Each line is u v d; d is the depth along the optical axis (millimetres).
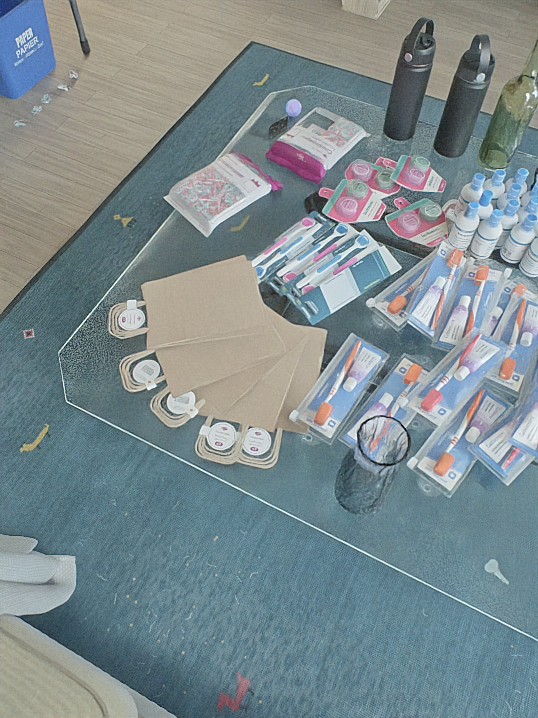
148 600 1184
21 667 760
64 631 1153
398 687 1107
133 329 1010
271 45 2214
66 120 1975
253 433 916
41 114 1991
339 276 1067
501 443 874
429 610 1178
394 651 1139
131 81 2091
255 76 2094
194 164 1853
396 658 1133
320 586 1200
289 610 1176
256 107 2008
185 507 1283
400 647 1143
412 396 954
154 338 993
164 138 1914
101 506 1283
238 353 968
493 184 1104
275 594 1191
